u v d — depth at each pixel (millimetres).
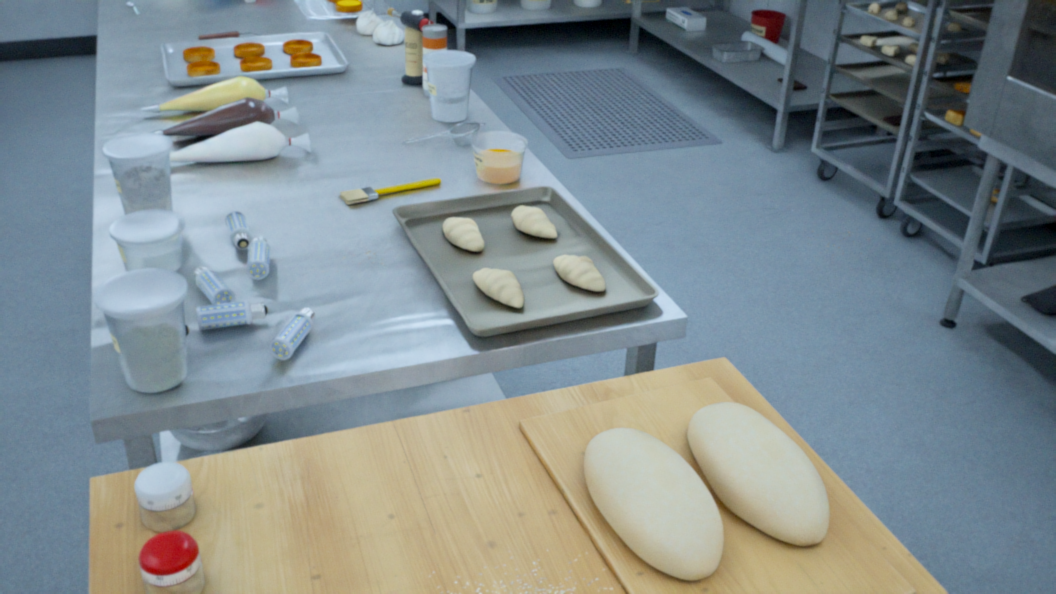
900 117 4010
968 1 3646
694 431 1263
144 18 3021
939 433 2831
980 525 2504
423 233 1822
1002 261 3509
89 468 2576
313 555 1125
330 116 2336
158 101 2389
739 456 1183
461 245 1762
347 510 1190
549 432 1315
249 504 1193
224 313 1512
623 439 1199
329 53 2754
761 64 5118
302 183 2002
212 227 1821
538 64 5703
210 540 1138
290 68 2629
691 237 3857
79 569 2273
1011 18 2765
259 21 3026
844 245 3845
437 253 1757
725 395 1400
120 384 1393
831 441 2784
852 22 5035
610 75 5536
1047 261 3374
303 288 1641
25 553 2308
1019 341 3278
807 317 3366
